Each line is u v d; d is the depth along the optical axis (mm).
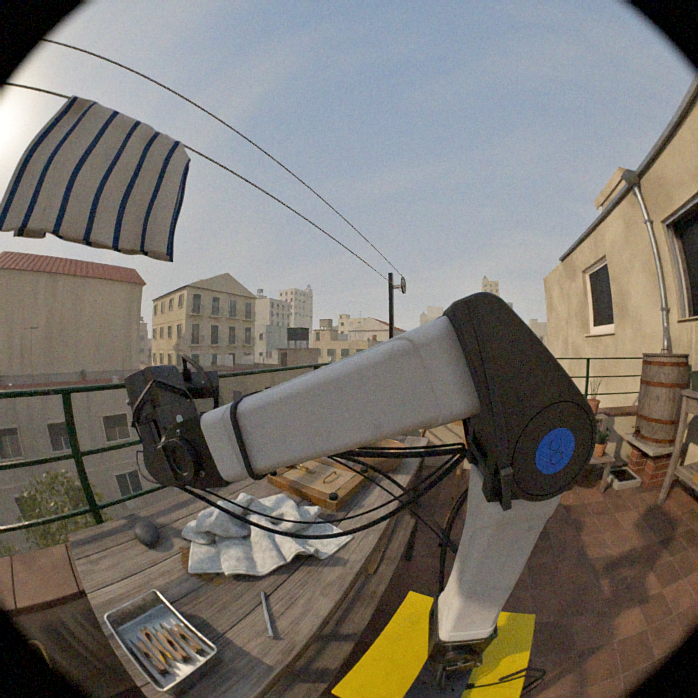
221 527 366
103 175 215
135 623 103
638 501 775
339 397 140
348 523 490
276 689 182
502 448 100
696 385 516
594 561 571
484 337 103
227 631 169
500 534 116
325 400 142
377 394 135
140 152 270
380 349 136
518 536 114
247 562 319
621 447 1342
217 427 150
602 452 1168
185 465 151
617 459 1350
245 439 151
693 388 545
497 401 101
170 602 179
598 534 739
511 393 101
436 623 138
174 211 378
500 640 150
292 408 146
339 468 726
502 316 102
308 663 288
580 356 3272
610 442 1412
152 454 175
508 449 101
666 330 1031
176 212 401
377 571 688
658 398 907
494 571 118
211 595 228
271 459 149
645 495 778
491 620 112
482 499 129
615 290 2043
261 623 200
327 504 545
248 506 464
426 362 123
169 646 94
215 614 192
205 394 293
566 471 93
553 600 485
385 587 604
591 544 698
